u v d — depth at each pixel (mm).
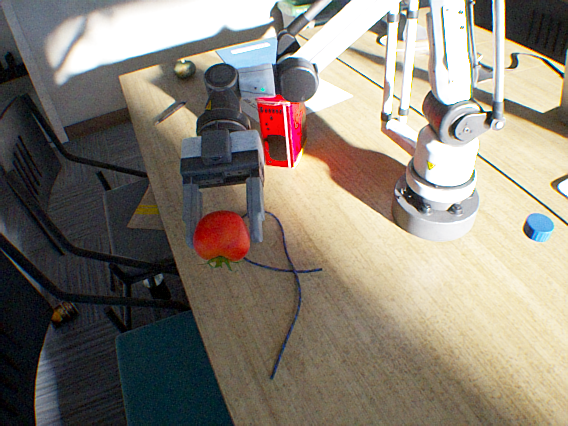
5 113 966
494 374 520
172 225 789
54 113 2401
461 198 662
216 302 649
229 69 529
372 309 618
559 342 540
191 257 724
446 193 651
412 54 732
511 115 1001
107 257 971
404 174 775
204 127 498
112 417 1230
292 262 699
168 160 955
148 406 796
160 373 850
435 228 684
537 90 1100
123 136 2517
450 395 507
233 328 612
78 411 1246
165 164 944
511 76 1171
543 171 827
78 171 2275
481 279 639
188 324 938
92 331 1478
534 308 588
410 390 519
